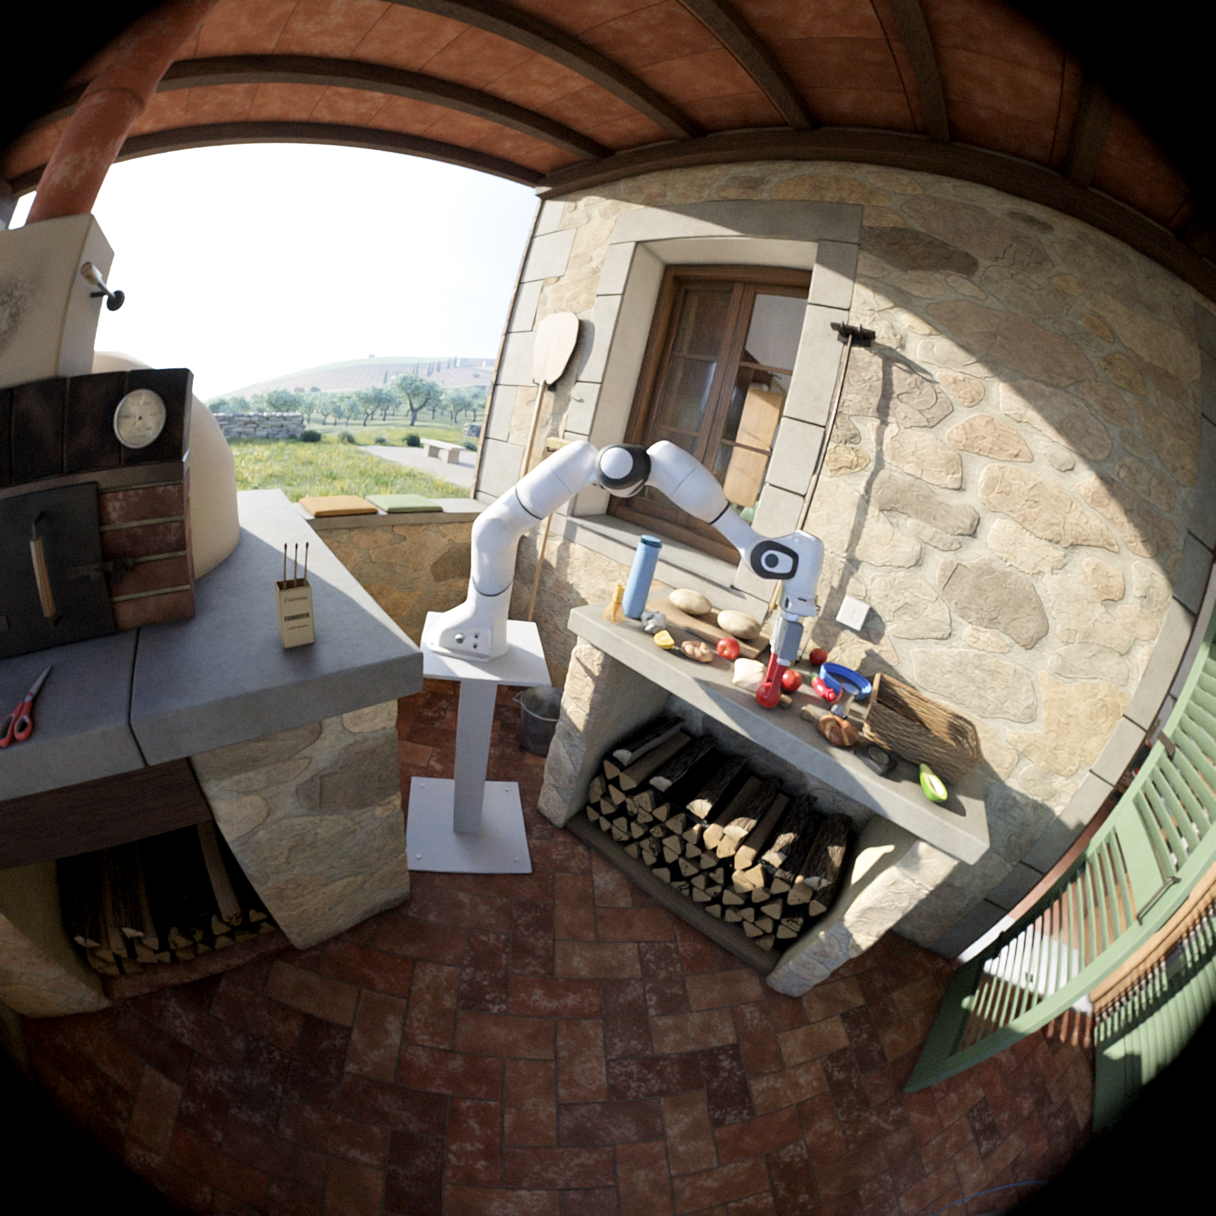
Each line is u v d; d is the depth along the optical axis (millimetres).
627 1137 498
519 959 1010
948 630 1033
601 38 518
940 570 1032
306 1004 650
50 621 314
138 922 457
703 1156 426
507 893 1230
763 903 1120
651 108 886
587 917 1202
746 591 1497
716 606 1588
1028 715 844
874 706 876
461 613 1083
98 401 314
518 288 2004
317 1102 393
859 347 1055
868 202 833
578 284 1739
